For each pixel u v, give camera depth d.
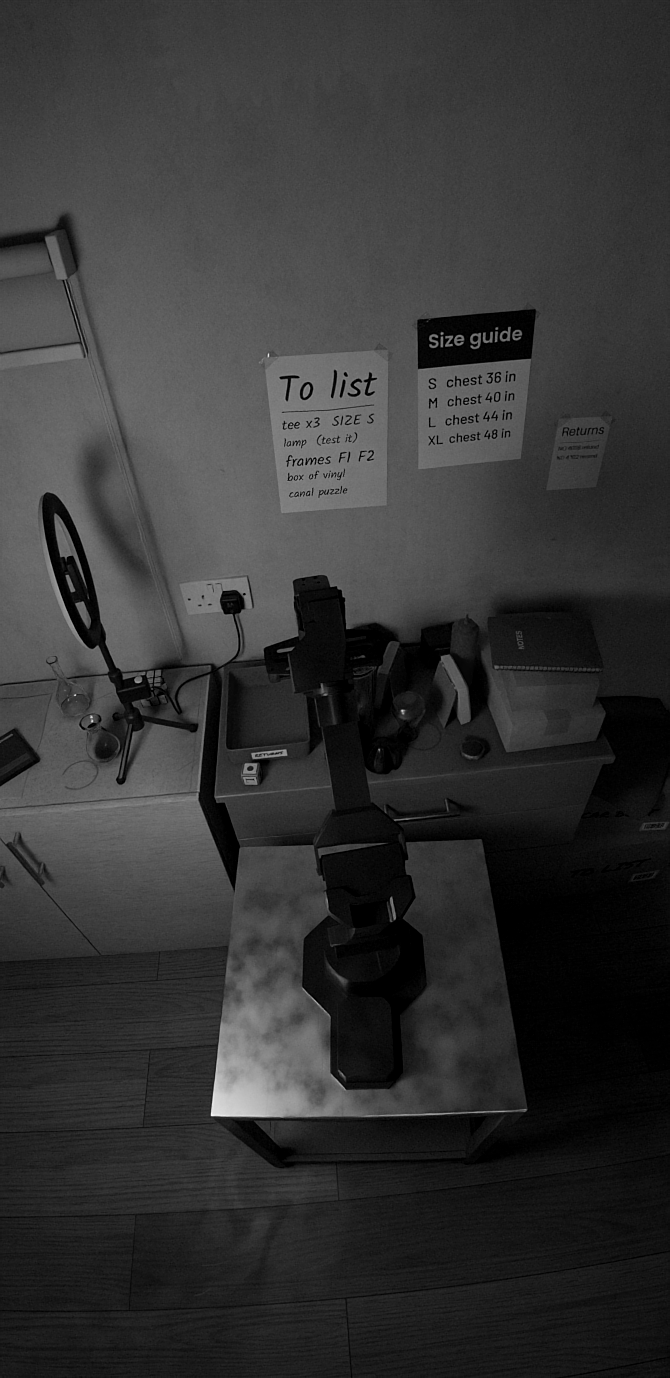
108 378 1.024
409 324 1.003
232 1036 0.967
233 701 1.387
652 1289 1.189
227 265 0.920
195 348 1.004
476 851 1.177
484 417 1.125
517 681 1.176
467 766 1.235
